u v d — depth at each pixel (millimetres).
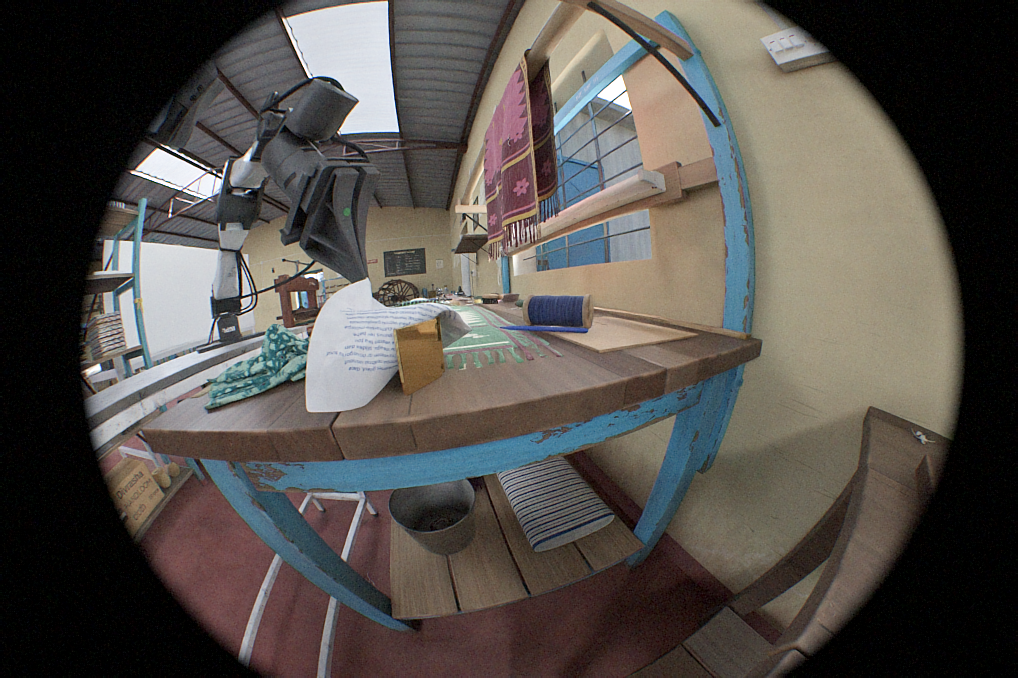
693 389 335
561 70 628
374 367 161
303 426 125
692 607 317
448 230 6690
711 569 367
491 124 632
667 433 597
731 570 309
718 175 301
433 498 611
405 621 296
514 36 850
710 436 418
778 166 208
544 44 259
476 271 3071
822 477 191
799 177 181
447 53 1126
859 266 137
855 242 132
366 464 197
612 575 511
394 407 162
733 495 377
